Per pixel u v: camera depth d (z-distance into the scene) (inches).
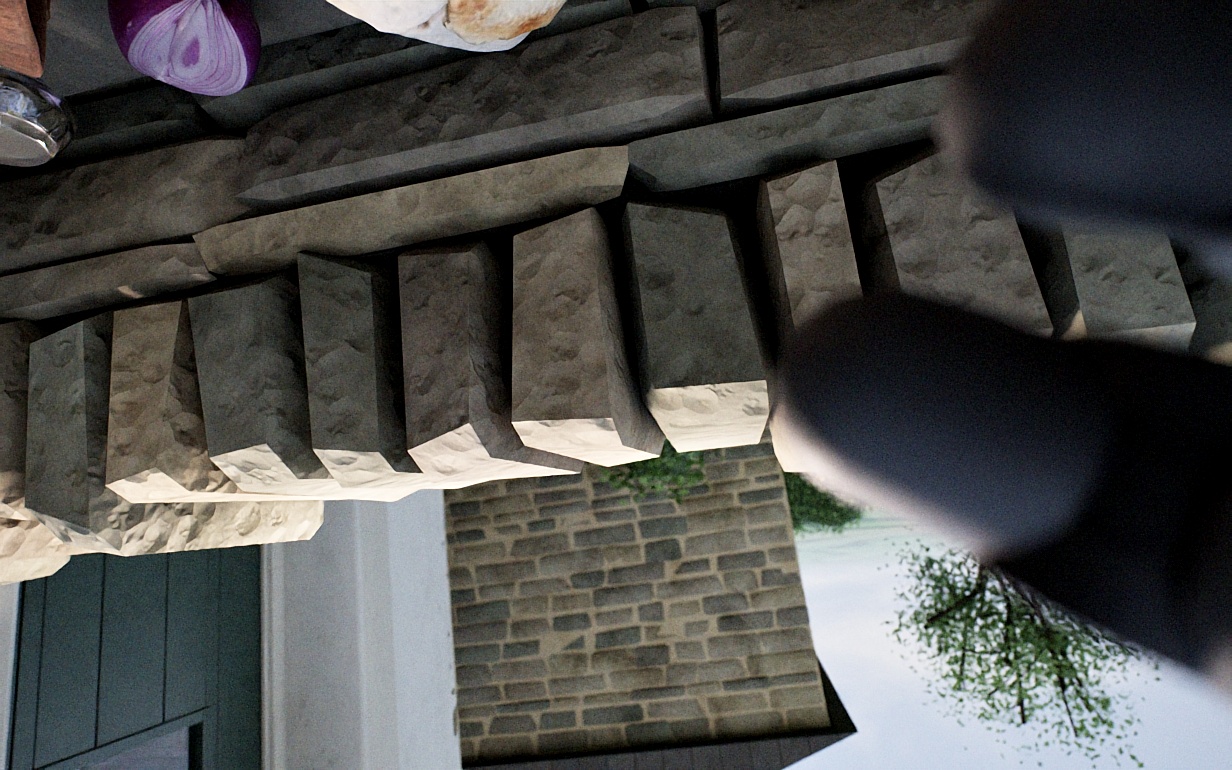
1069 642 289.02
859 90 16.27
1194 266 14.70
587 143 16.74
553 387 15.29
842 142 15.79
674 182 16.49
